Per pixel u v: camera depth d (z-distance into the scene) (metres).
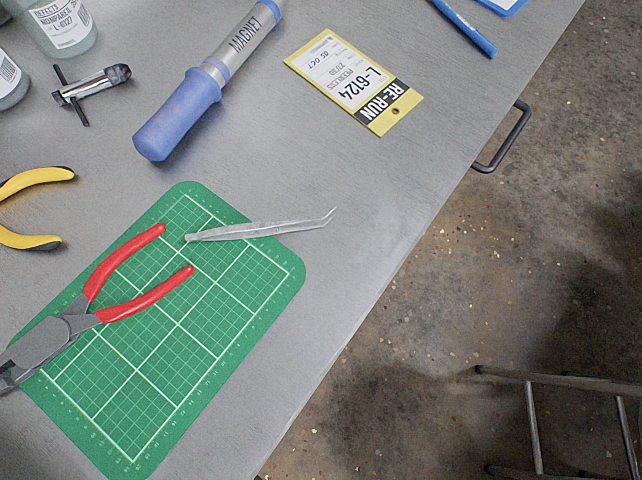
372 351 1.165
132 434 0.306
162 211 0.380
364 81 0.450
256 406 0.319
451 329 1.195
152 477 0.298
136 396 0.316
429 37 0.482
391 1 0.505
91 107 0.431
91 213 0.382
